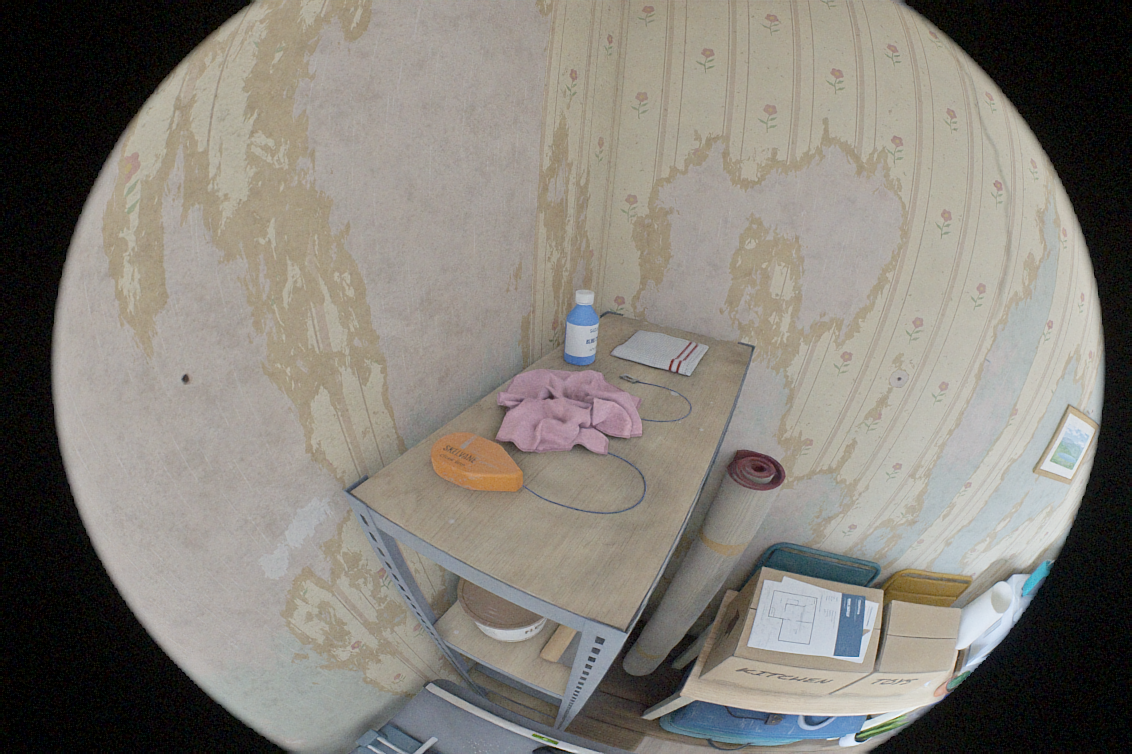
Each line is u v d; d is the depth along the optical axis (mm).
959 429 719
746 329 892
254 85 193
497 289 630
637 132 787
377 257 411
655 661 1254
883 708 522
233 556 305
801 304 809
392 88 323
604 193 840
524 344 757
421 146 398
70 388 119
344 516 465
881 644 630
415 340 509
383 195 385
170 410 234
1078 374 439
